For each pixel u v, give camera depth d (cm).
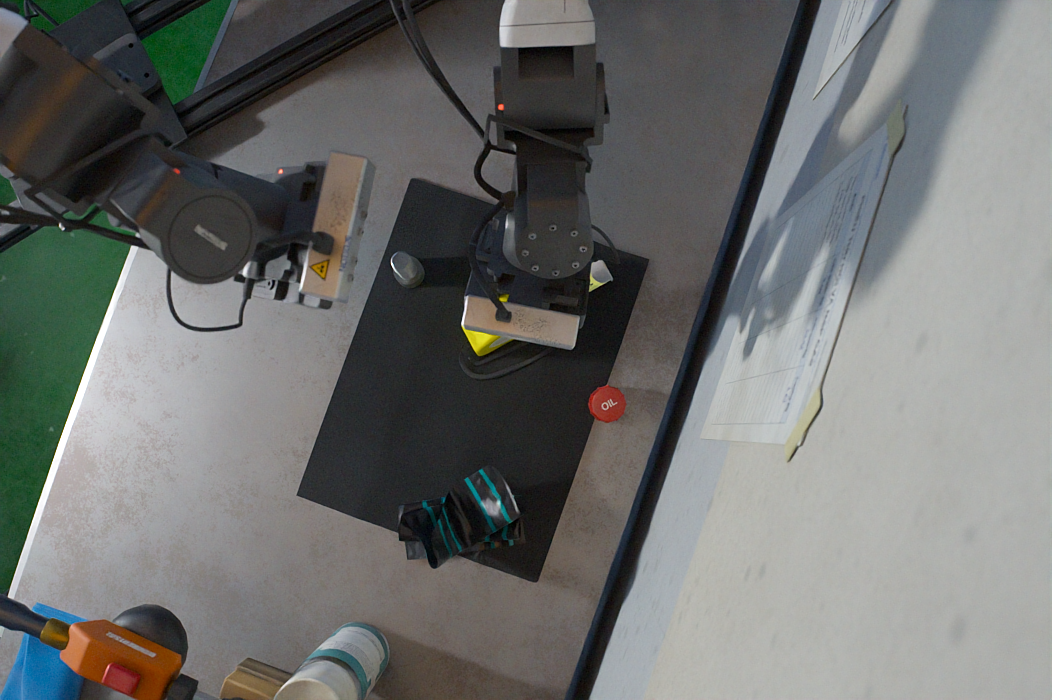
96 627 62.7
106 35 86.0
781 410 52.2
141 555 85.9
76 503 86.2
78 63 43.4
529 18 54.7
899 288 39.6
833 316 48.0
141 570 85.8
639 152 88.9
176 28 177.6
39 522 86.1
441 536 80.4
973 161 35.5
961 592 25.3
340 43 87.3
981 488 26.2
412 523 82.8
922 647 26.4
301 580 85.7
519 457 86.2
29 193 44.1
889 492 33.1
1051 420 23.6
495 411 86.6
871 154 51.2
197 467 86.5
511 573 85.5
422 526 83.2
